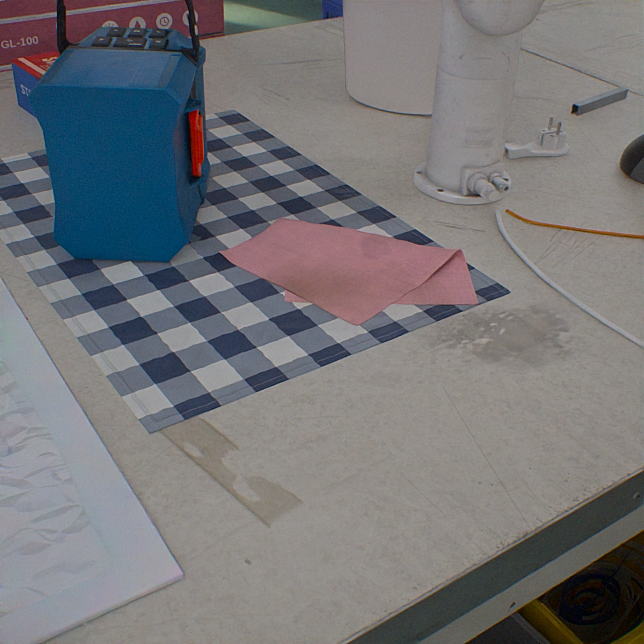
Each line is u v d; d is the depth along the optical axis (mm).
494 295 932
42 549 624
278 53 1569
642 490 743
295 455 723
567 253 1013
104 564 616
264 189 1120
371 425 756
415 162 1205
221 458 717
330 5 3403
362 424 757
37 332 851
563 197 1132
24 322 853
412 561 636
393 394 792
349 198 1107
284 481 698
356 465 715
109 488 676
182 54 936
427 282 947
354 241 996
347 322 881
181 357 825
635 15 1853
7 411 743
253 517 666
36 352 814
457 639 712
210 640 577
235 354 832
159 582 606
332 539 651
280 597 606
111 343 839
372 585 617
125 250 953
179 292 916
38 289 914
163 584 607
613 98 1413
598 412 781
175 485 690
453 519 671
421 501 685
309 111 1346
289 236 1014
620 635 1379
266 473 705
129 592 598
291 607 600
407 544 649
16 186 1104
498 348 854
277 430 747
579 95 1444
